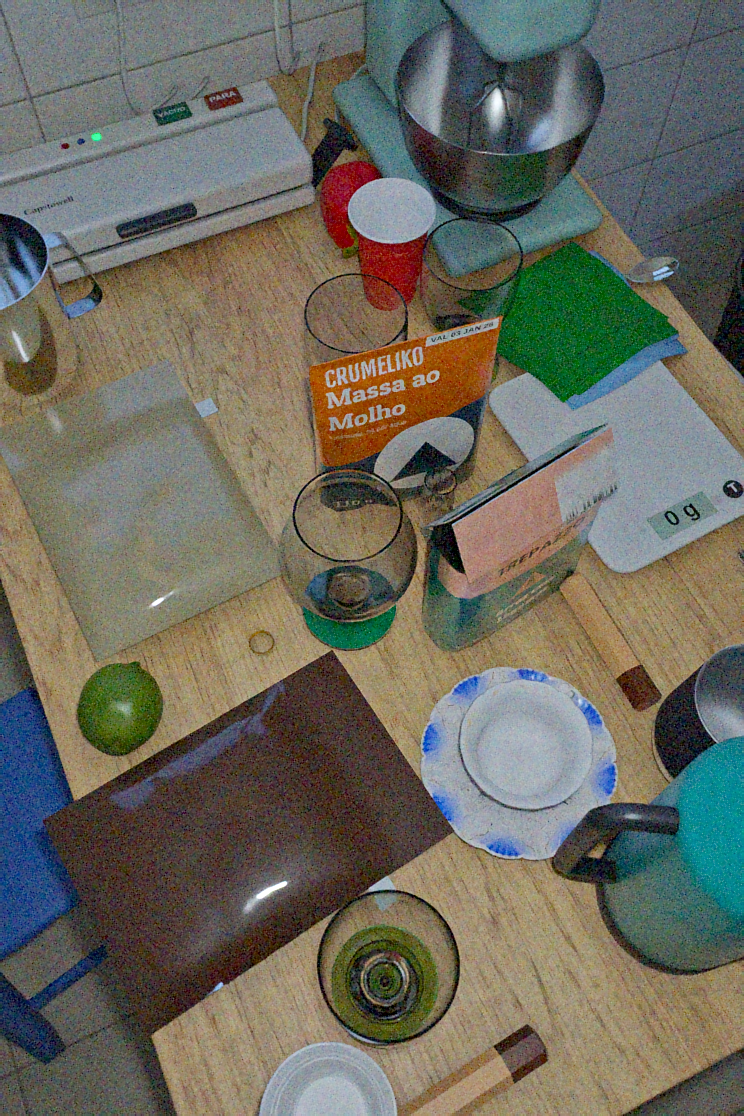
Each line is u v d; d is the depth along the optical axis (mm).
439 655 842
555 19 831
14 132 1114
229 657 839
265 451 933
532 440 921
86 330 996
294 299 1017
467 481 921
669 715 745
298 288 1024
